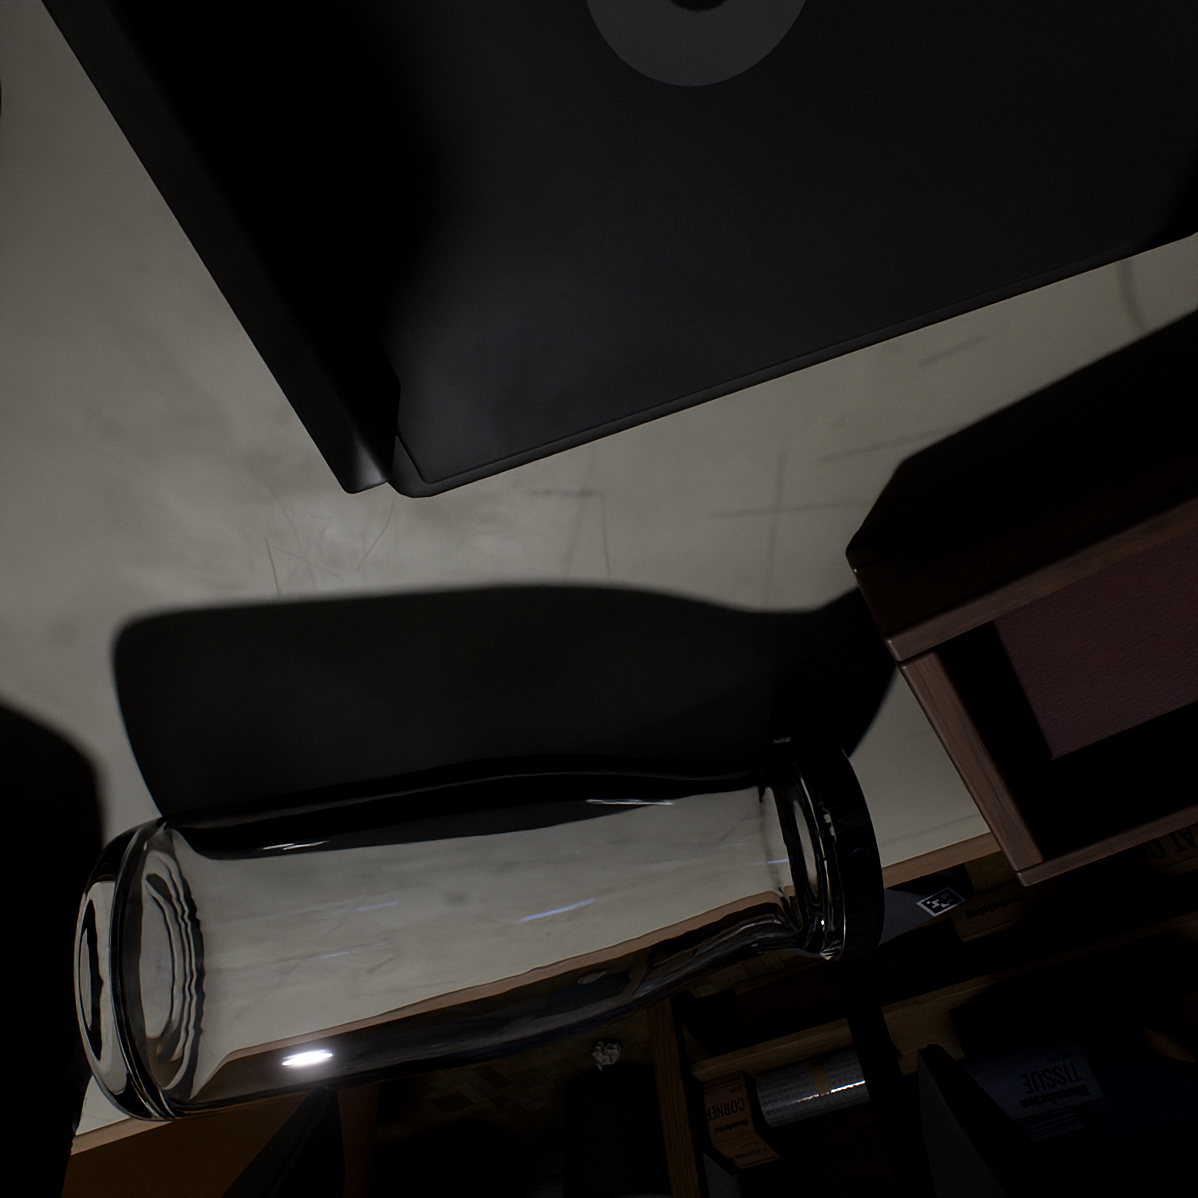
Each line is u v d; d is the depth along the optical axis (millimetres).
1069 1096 1878
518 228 89
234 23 77
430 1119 2347
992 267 95
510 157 85
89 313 157
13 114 139
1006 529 184
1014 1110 1895
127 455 174
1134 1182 1980
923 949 2059
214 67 78
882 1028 1317
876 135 86
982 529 187
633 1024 2147
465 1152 2321
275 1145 115
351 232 88
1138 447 180
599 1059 2153
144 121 74
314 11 77
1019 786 247
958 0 80
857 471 190
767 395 178
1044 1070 1921
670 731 233
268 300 84
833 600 211
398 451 104
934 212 91
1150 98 87
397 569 195
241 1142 1034
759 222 90
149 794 230
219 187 78
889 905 1639
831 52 82
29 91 137
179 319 159
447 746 229
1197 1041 1663
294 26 77
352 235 88
